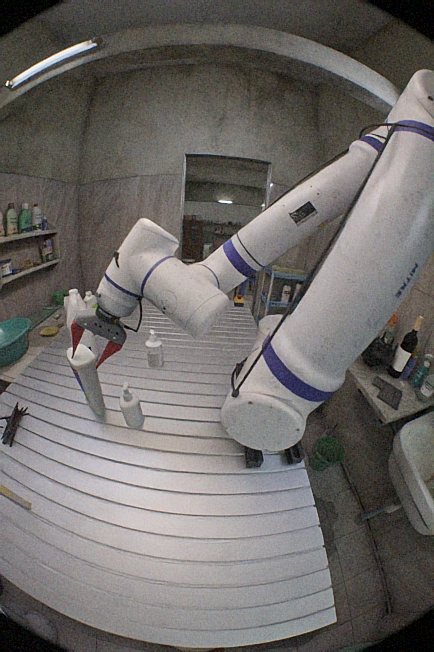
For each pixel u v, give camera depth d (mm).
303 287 223
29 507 210
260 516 332
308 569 178
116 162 1386
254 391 304
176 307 331
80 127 1055
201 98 1102
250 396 300
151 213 1659
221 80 980
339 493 836
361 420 976
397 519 402
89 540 215
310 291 267
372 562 321
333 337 231
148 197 1584
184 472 436
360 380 661
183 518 316
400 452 375
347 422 1108
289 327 293
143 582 153
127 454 451
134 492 357
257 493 389
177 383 736
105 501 322
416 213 127
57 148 931
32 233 920
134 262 336
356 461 907
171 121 1225
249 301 3857
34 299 1187
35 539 147
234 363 875
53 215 1218
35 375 637
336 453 1018
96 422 536
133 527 274
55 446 406
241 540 276
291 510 338
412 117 70
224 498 371
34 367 678
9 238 725
